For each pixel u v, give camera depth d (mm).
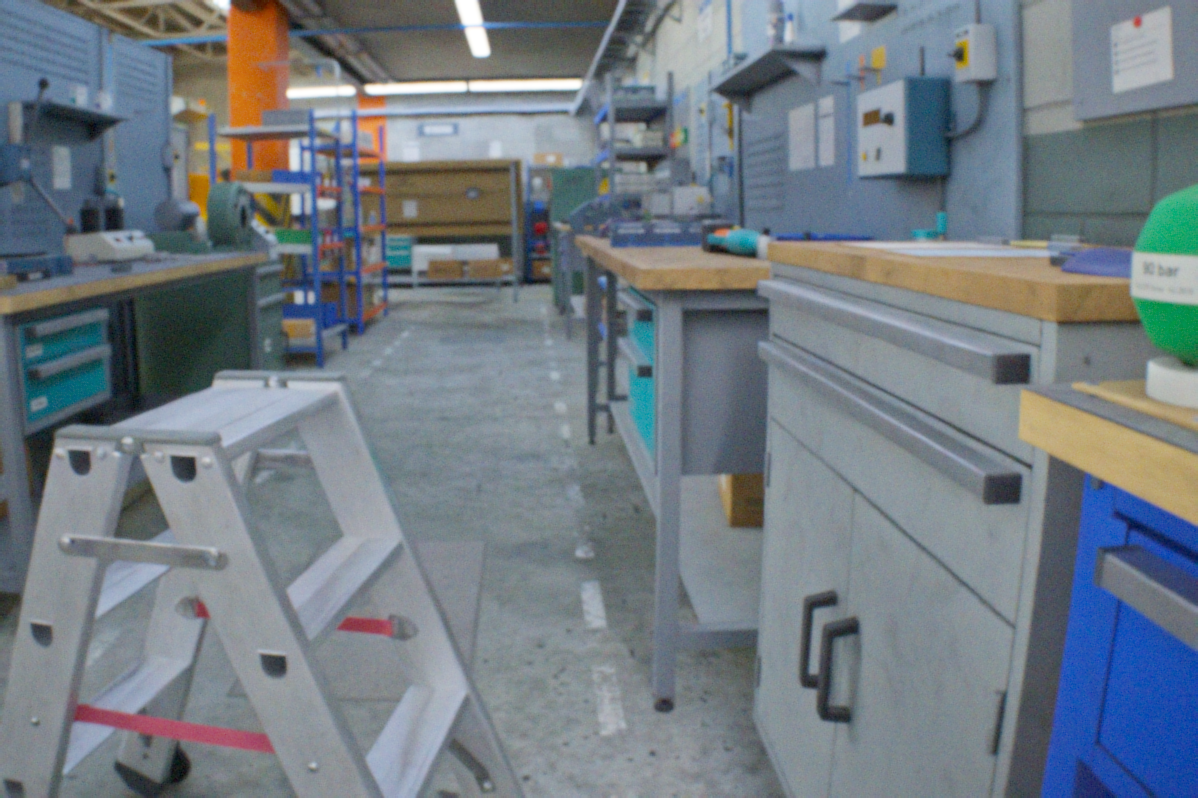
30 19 3342
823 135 2900
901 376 994
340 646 2191
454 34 9380
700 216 3162
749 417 1824
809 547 1343
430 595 1396
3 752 1112
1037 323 700
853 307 1092
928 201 2117
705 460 1836
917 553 944
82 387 2424
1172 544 518
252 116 7393
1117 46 1322
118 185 4231
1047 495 689
